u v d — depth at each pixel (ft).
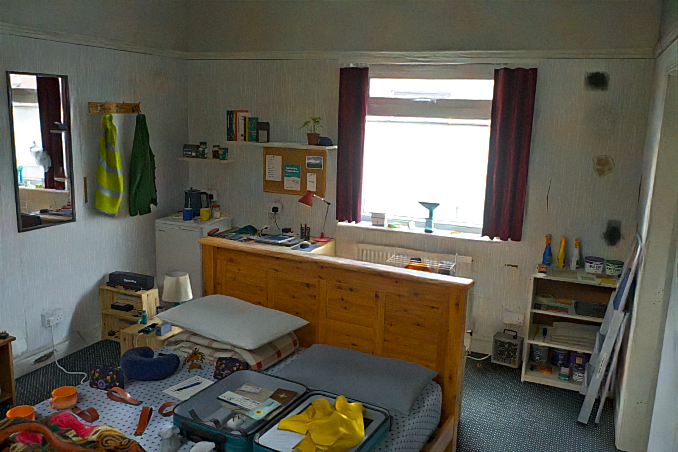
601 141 12.808
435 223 15.039
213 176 16.953
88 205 13.823
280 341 10.100
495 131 13.497
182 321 9.964
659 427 6.641
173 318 10.079
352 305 10.301
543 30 12.898
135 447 6.654
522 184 13.203
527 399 12.303
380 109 15.101
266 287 11.103
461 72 14.153
